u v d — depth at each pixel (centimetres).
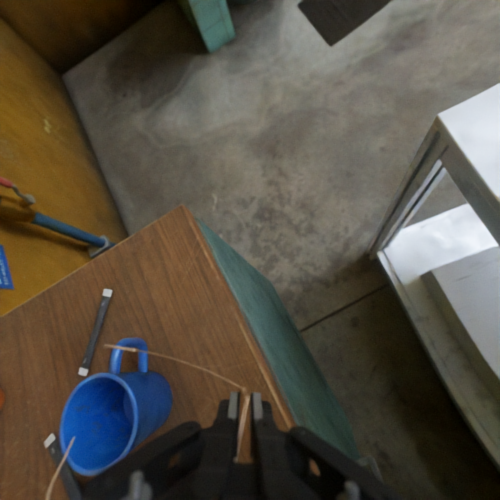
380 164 118.2
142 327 39.7
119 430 34.9
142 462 13.7
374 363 103.1
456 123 40.1
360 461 54.5
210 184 135.3
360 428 99.9
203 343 37.2
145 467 13.6
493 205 37.9
